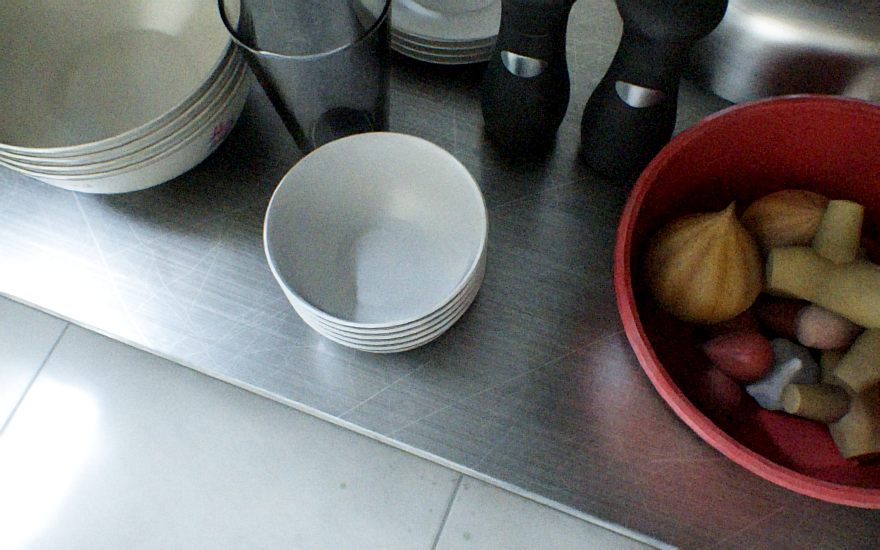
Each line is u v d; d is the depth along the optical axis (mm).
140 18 517
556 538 650
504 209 504
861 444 403
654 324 469
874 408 413
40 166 421
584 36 558
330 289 426
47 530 660
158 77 505
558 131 527
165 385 708
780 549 419
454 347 467
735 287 408
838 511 426
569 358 463
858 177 462
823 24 487
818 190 481
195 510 664
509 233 497
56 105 497
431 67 550
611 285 481
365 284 435
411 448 445
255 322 476
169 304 482
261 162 521
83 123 492
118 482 675
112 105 497
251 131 531
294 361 466
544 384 457
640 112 444
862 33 484
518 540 650
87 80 505
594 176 512
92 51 514
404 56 554
